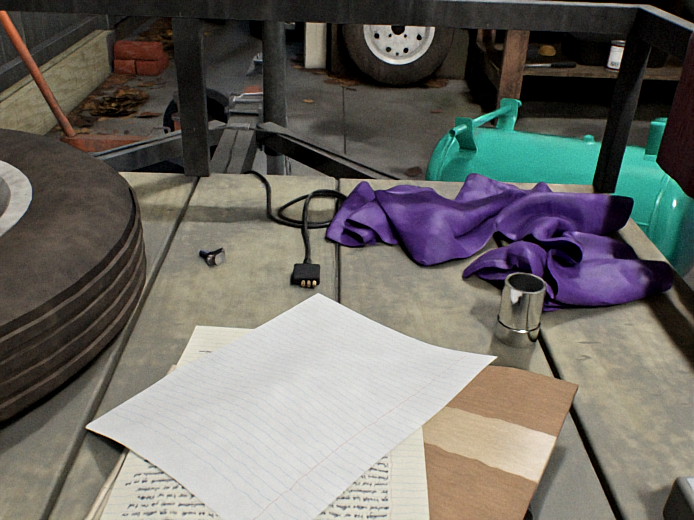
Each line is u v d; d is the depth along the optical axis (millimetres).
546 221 811
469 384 569
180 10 878
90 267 565
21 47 1865
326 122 2766
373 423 524
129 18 3938
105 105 2790
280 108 1543
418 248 799
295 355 620
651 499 503
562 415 522
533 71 2742
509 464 484
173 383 583
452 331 681
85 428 556
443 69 3408
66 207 621
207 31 4209
